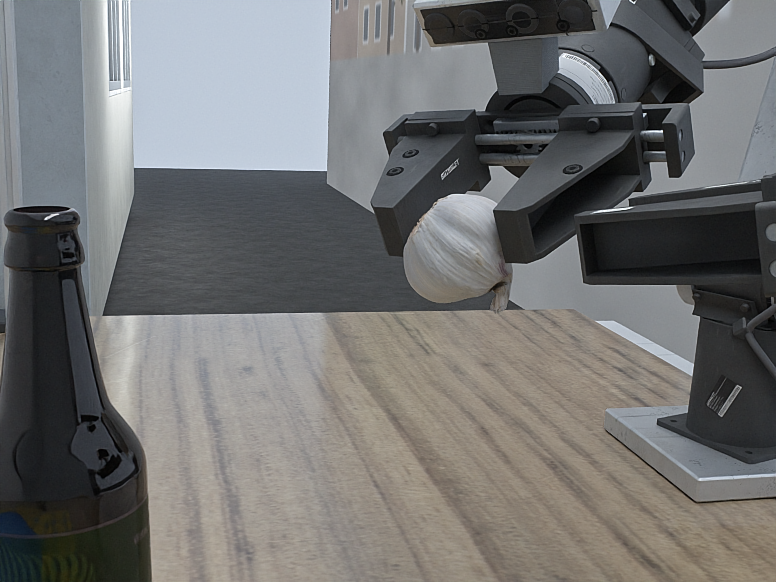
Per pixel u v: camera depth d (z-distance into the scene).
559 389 0.868
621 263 0.339
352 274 6.044
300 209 9.098
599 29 0.407
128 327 1.026
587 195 0.413
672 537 0.583
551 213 0.408
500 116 0.459
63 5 3.164
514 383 0.880
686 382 0.904
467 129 0.452
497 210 0.377
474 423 0.770
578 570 0.538
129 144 7.458
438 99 6.848
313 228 7.923
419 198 0.421
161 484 0.632
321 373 0.888
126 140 6.882
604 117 0.410
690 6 0.536
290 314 1.112
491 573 0.531
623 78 0.472
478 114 0.466
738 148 3.275
